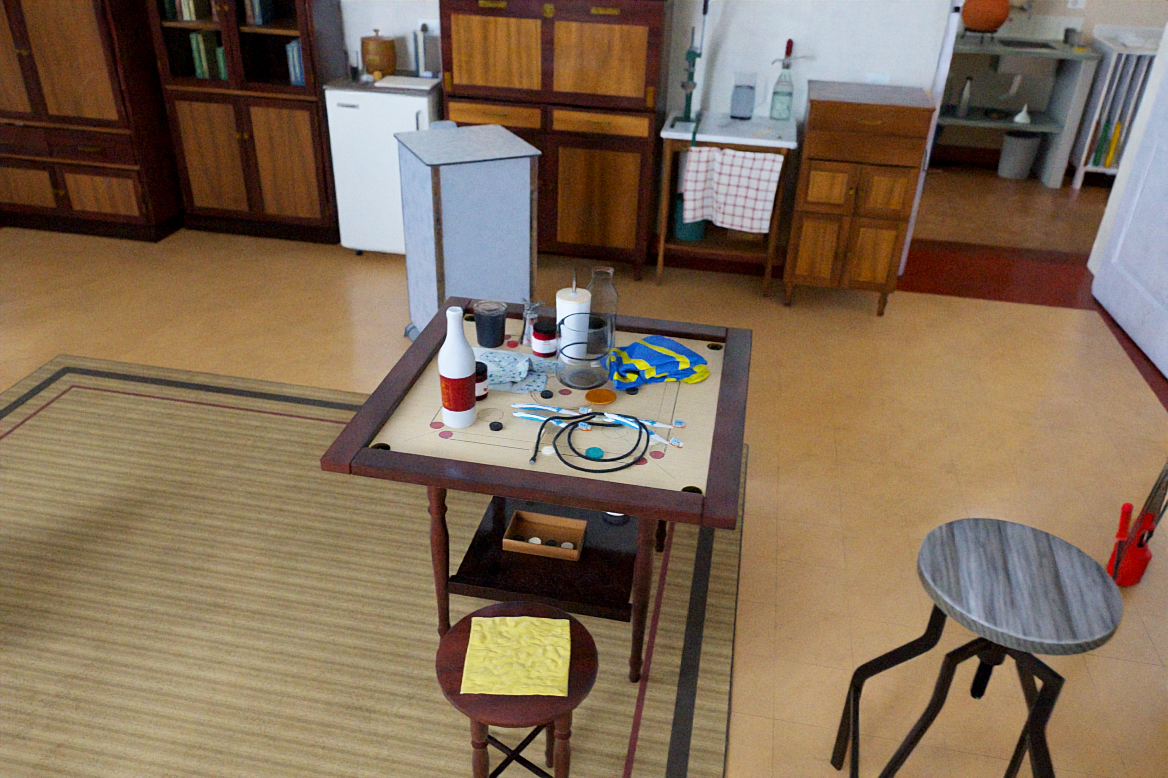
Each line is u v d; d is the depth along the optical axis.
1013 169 6.300
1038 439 3.399
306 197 4.762
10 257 4.583
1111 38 6.072
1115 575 2.645
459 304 2.635
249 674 2.303
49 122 4.583
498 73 4.154
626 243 4.445
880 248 4.108
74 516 2.823
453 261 3.402
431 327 2.500
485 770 1.808
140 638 2.396
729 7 4.263
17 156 4.743
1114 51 5.750
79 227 4.846
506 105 4.222
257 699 2.236
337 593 2.565
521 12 4.010
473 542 2.406
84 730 2.142
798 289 4.547
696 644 2.440
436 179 3.218
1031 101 6.432
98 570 2.616
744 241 4.426
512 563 2.339
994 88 6.437
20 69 4.472
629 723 2.209
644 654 2.403
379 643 2.407
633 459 2.012
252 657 2.352
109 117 4.512
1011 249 5.132
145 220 4.753
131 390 3.487
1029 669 1.570
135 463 3.075
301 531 2.795
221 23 4.391
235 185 4.808
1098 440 3.407
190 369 3.655
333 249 4.812
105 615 2.464
